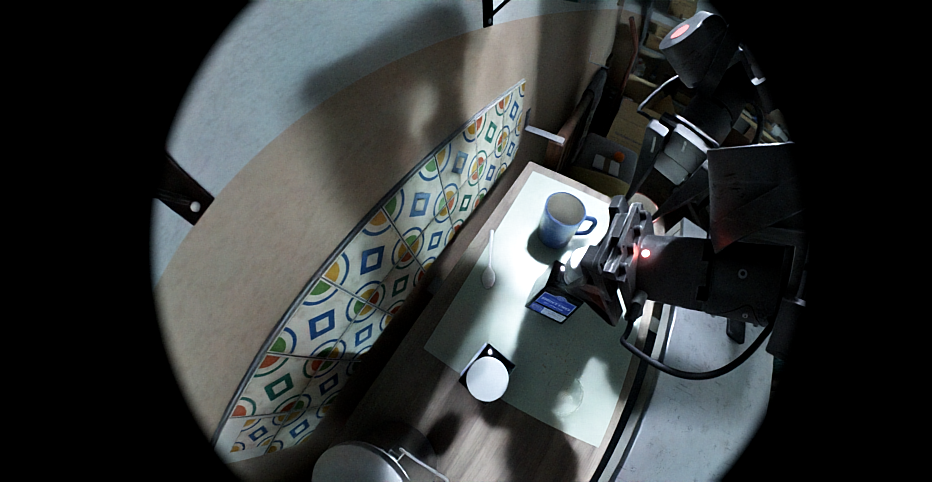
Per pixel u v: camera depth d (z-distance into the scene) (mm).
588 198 502
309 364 221
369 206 229
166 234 61
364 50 133
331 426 336
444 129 279
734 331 312
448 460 266
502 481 246
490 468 258
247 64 70
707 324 340
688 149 144
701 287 112
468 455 270
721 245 91
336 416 342
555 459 258
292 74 99
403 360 346
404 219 285
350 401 373
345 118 154
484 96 318
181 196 61
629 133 1168
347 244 214
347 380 318
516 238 454
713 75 111
